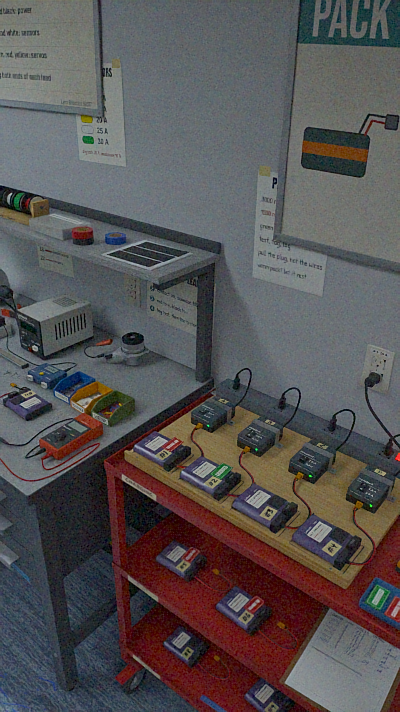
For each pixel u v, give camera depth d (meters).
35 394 1.622
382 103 1.154
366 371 1.415
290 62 1.240
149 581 1.519
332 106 1.223
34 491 1.308
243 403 1.577
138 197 1.700
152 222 1.701
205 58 1.383
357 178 1.248
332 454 1.353
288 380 1.591
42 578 1.527
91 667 1.864
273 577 1.539
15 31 1.765
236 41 1.314
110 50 1.561
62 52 1.670
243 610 1.419
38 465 1.388
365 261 1.304
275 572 1.118
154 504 1.907
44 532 1.438
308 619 1.426
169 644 1.708
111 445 1.473
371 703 1.232
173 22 1.402
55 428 1.522
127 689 1.745
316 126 1.263
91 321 1.935
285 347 1.556
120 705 1.755
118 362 1.840
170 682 1.603
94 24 1.548
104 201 1.800
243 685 1.622
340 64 1.178
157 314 1.833
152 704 1.761
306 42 1.206
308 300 1.454
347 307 1.390
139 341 1.782
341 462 1.392
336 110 1.221
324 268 1.389
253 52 1.298
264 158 1.384
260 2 1.242
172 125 1.522
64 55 1.670
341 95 1.202
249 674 1.653
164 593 1.486
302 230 1.384
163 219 1.668
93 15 1.539
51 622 1.613
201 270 1.548
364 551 1.146
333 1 1.138
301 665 1.311
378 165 1.208
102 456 1.458
